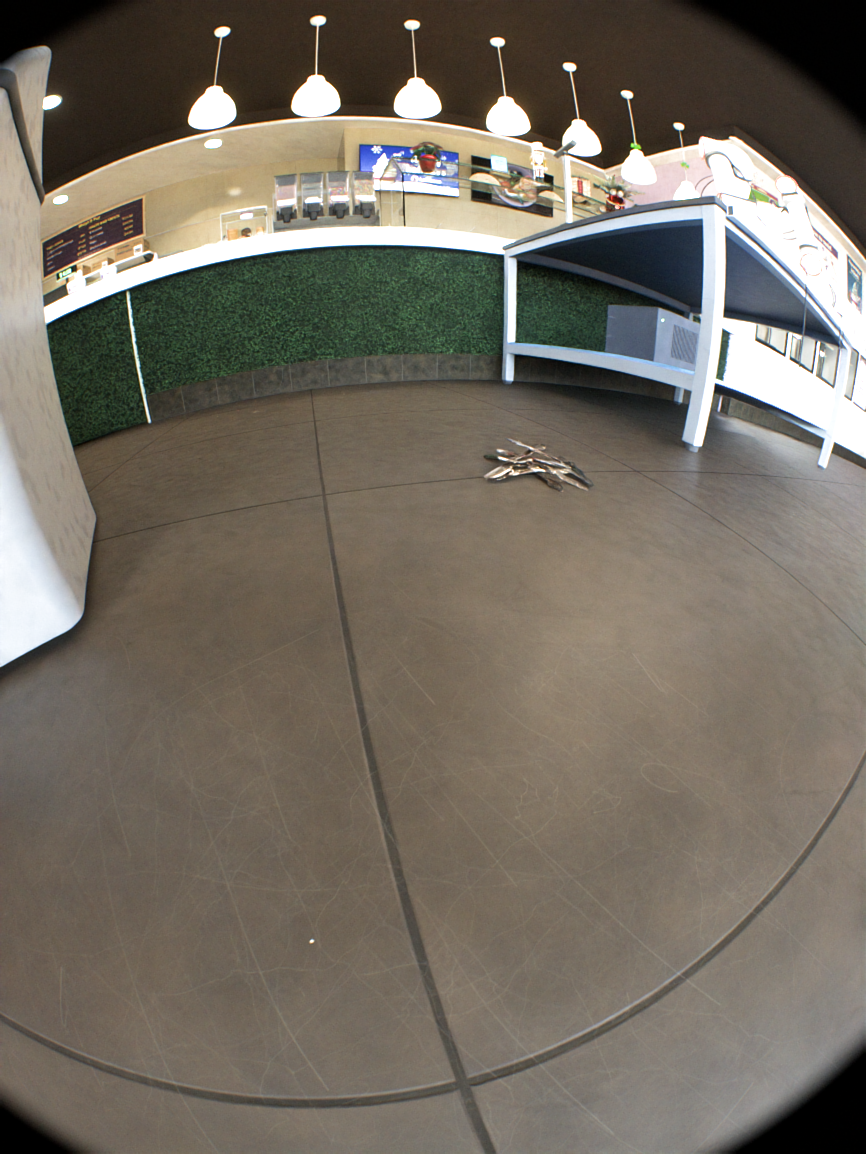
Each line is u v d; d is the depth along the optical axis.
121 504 0.584
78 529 0.369
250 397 1.707
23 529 0.213
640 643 0.269
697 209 0.427
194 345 1.465
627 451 0.747
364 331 1.641
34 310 0.237
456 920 0.129
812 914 0.062
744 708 0.200
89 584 0.366
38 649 0.271
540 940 0.115
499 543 0.401
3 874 0.096
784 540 0.417
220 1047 0.063
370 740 0.217
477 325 1.724
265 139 1.611
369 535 0.423
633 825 0.155
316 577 0.359
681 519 0.458
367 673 0.261
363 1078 0.060
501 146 1.908
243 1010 0.084
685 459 0.747
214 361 1.529
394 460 0.646
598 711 0.222
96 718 0.216
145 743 0.205
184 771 0.192
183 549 0.419
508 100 0.871
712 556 0.375
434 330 1.720
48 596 0.249
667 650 0.260
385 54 0.696
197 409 1.659
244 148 1.679
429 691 0.247
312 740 0.217
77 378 1.318
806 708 0.182
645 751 0.192
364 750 0.211
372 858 0.157
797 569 0.347
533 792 0.183
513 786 0.187
